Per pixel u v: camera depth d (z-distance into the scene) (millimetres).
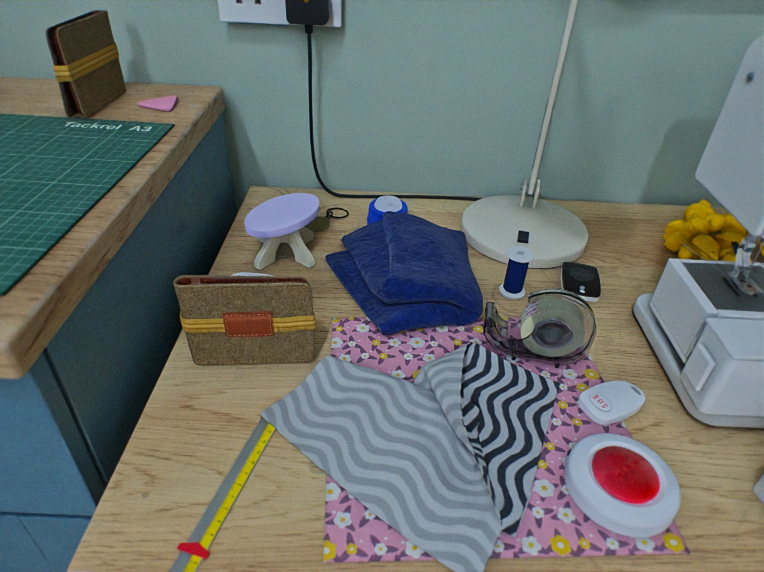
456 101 727
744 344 411
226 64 707
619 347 537
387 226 645
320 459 419
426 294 533
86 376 410
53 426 377
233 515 382
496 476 411
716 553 373
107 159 506
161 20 677
